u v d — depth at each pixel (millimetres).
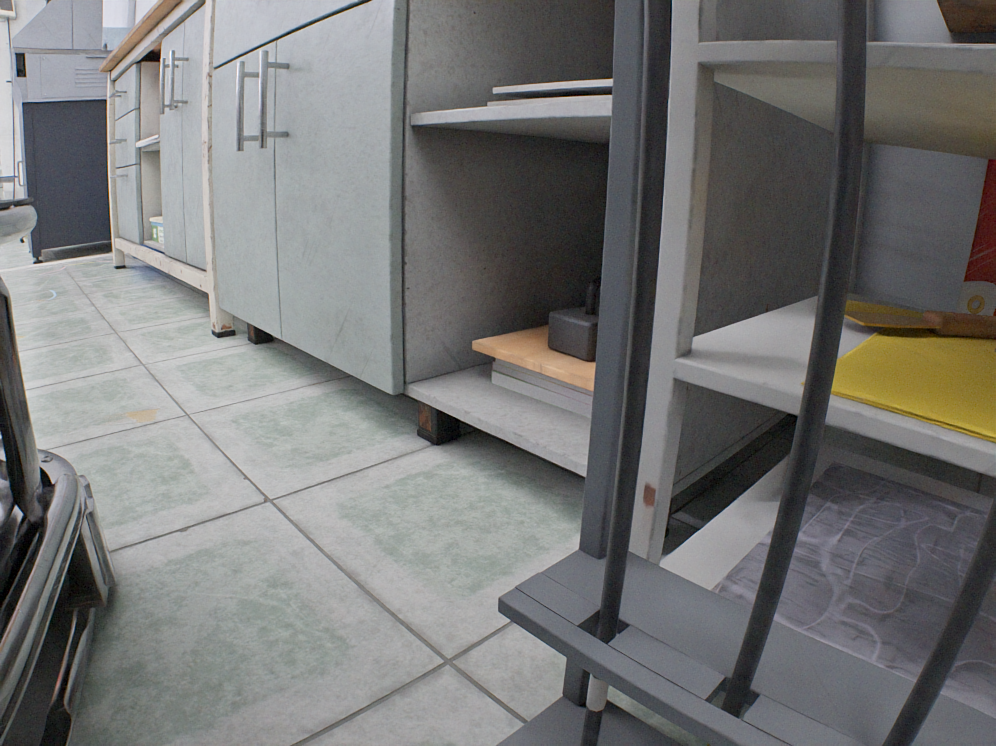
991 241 477
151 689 354
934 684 160
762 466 737
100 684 348
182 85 1229
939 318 396
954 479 688
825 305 171
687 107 286
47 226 2250
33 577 286
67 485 388
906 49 204
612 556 256
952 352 354
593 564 317
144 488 616
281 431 788
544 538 582
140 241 1755
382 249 685
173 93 1177
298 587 488
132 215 1781
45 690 332
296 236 836
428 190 688
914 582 375
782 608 362
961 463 221
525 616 277
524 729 338
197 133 1177
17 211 302
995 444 216
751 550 427
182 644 403
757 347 350
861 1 141
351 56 664
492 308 807
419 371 744
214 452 715
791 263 607
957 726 191
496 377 745
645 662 246
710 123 294
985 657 293
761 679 232
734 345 352
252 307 1006
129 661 375
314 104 742
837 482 528
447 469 712
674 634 263
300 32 743
